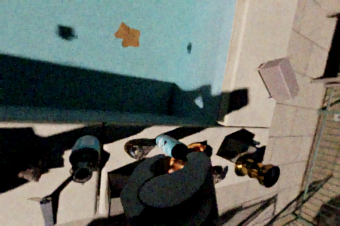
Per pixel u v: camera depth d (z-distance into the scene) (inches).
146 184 4.82
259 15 17.47
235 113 18.49
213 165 18.30
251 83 18.87
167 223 3.72
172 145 11.23
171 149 11.02
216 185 19.18
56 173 10.97
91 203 12.48
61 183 11.23
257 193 62.61
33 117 11.96
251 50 17.87
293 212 82.46
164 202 3.87
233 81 17.52
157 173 6.86
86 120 12.93
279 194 71.72
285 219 79.92
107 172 12.59
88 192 12.22
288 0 19.34
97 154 8.50
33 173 9.35
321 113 77.51
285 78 16.72
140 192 4.43
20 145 9.78
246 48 17.44
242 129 19.60
